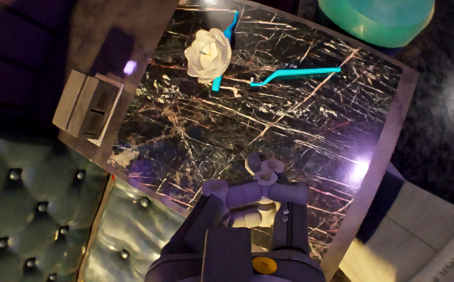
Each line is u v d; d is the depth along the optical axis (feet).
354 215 1.442
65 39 1.920
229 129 1.606
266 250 1.540
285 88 1.546
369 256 1.509
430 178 3.083
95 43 1.845
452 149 3.016
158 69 1.717
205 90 1.645
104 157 1.784
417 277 0.907
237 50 1.612
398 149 3.202
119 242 2.465
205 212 0.413
